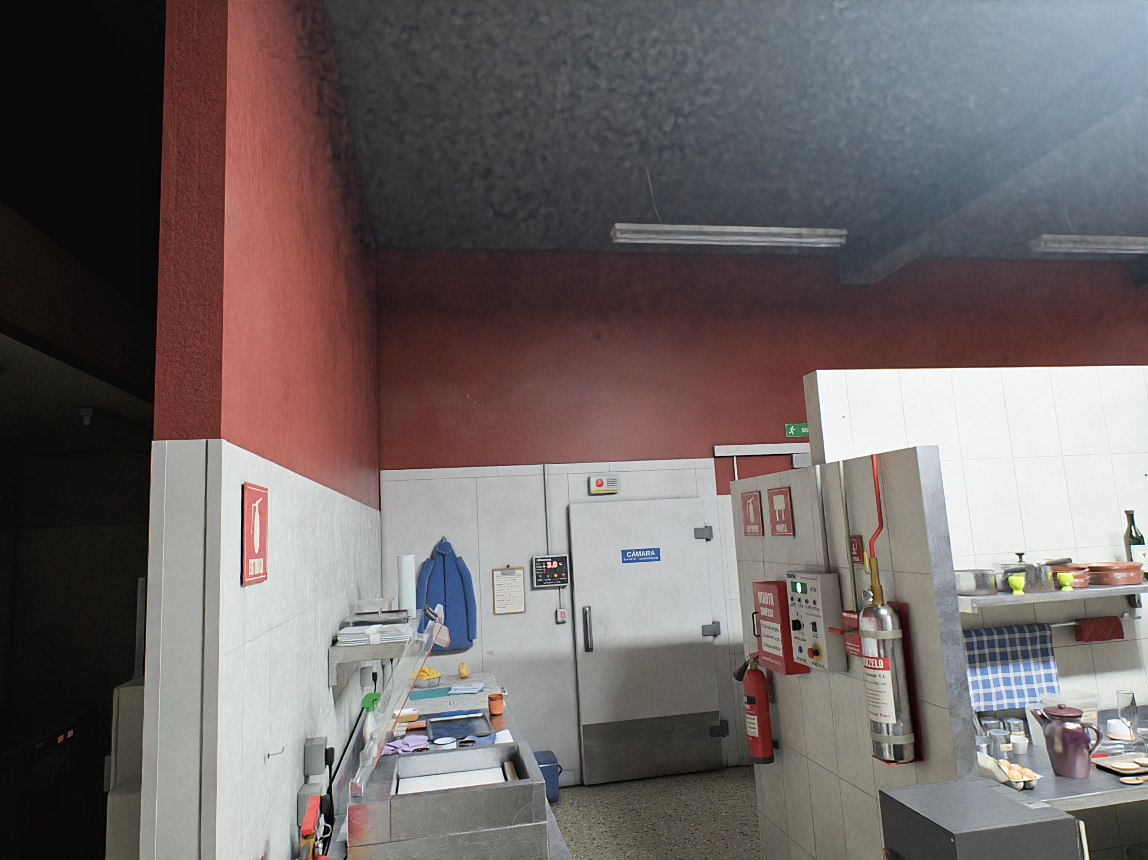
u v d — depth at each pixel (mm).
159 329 1388
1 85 2328
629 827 4423
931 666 2272
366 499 4303
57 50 2689
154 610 1312
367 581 4153
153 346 3541
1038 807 1842
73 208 2779
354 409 3779
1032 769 2561
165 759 1281
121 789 1348
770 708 3392
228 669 1383
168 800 1272
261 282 1770
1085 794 2317
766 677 3425
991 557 3075
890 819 1965
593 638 5321
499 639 5279
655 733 5297
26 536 4831
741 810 4590
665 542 5528
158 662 1301
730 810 4599
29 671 4717
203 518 1351
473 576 5313
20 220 2415
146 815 1262
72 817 4638
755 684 3307
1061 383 3271
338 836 2307
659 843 4178
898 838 1932
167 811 1269
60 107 2700
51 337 2593
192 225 1428
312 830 1569
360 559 3807
